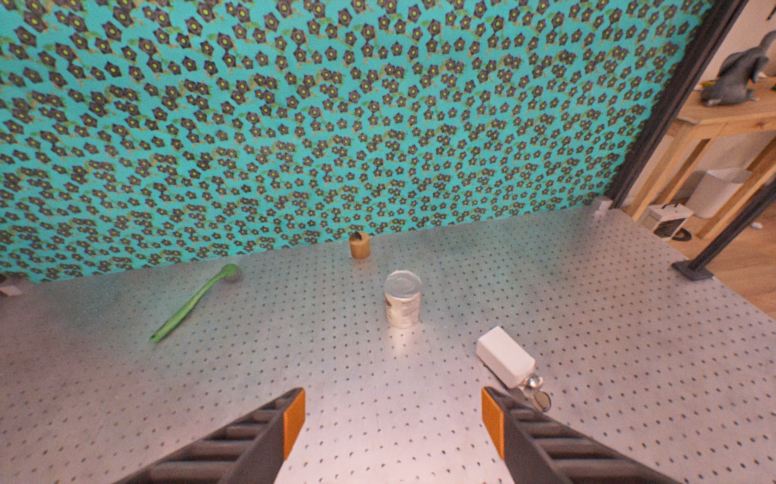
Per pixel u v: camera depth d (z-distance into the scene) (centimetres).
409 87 61.1
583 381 53.0
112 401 53.7
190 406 52.4
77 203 65.4
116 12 45.9
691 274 69.7
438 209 85.3
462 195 83.3
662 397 50.4
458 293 69.7
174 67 51.9
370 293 70.8
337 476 44.8
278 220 78.0
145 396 54.1
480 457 44.9
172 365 58.6
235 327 64.9
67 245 72.0
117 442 48.5
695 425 47.0
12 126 53.6
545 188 87.1
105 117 55.2
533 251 79.8
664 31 62.4
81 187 63.1
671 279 70.3
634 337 59.1
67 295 74.4
